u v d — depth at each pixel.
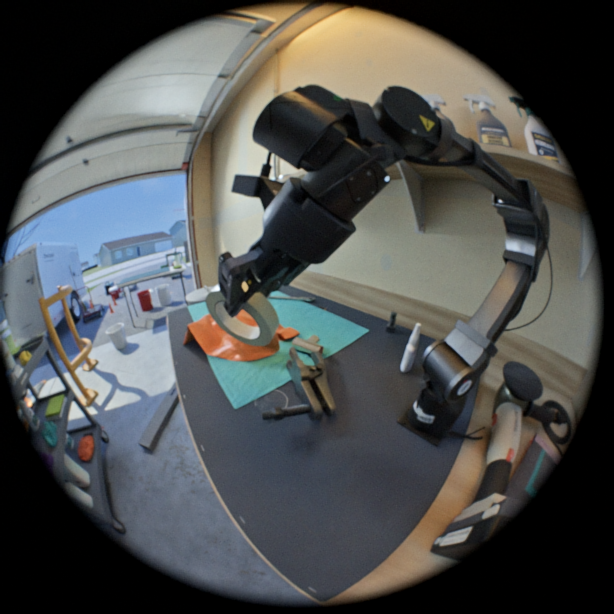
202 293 1.783
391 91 0.072
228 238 1.816
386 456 0.214
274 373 0.416
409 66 0.202
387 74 0.283
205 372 0.411
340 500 0.159
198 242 2.217
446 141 0.091
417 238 0.509
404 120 0.084
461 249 0.405
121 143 0.726
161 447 0.791
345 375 0.405
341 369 0.425
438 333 0.507
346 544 0.093
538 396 0.120
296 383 0.362
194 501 0.522
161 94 0.438
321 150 0.108
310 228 0.133
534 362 0.233
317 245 0.144
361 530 0.109
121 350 1.722
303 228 0.134
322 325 0.624
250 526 0.119
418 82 0.234
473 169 0.114
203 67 0.354
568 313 0.132
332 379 0.396
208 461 0.208
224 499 0.153
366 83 0.363
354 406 0.321
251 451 0.237
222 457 0.219
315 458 0.228
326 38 0.270
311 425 0.288
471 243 0.375
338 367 0.432
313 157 0.113
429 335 0.534
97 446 0.459
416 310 0.557
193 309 0.776
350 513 0.137
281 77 0.619
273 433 0.272
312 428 0.282
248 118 1.013
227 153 1.435
